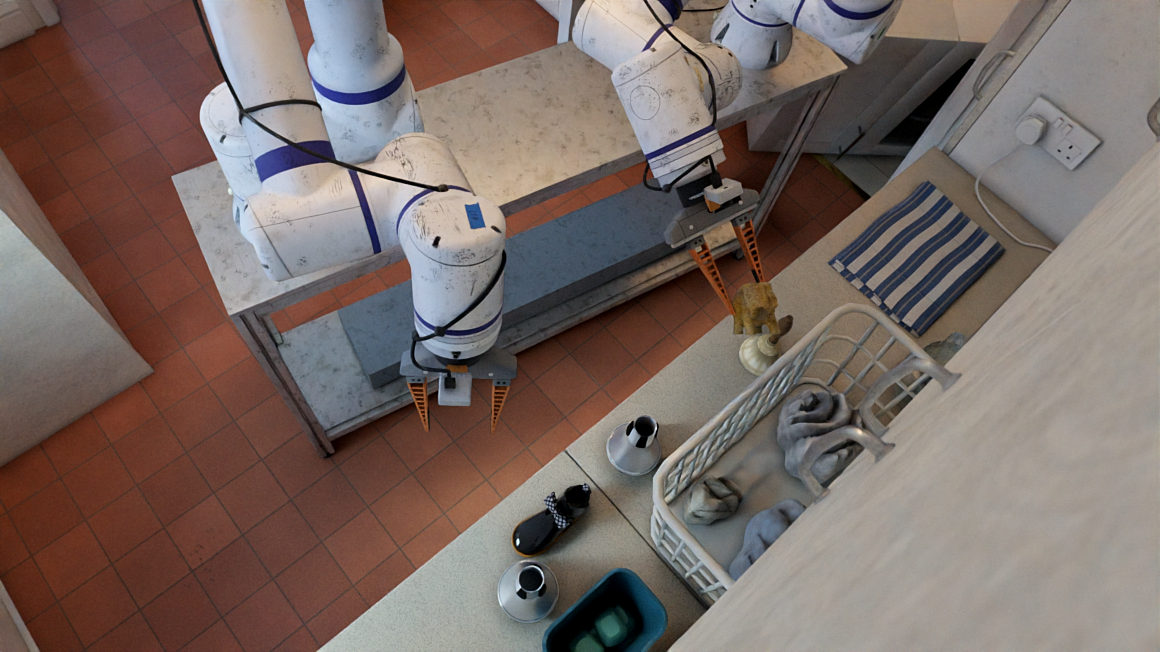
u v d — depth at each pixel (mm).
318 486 2115
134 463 2088
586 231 2307
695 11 1892
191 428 2151
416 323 856
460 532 2099
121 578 1948
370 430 2206
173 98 2691
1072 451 219
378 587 2009
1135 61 1309
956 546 234
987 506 243
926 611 206
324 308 2371
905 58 2264
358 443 2184
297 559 2019
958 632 176
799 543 547
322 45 1185
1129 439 189
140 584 1947
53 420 2059
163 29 2839
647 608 1137
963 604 188
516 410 2283
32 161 2507
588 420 2292
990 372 489
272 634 1928
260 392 2223
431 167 845
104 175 2511
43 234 1899
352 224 822
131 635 1889
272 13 813
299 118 816
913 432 553
